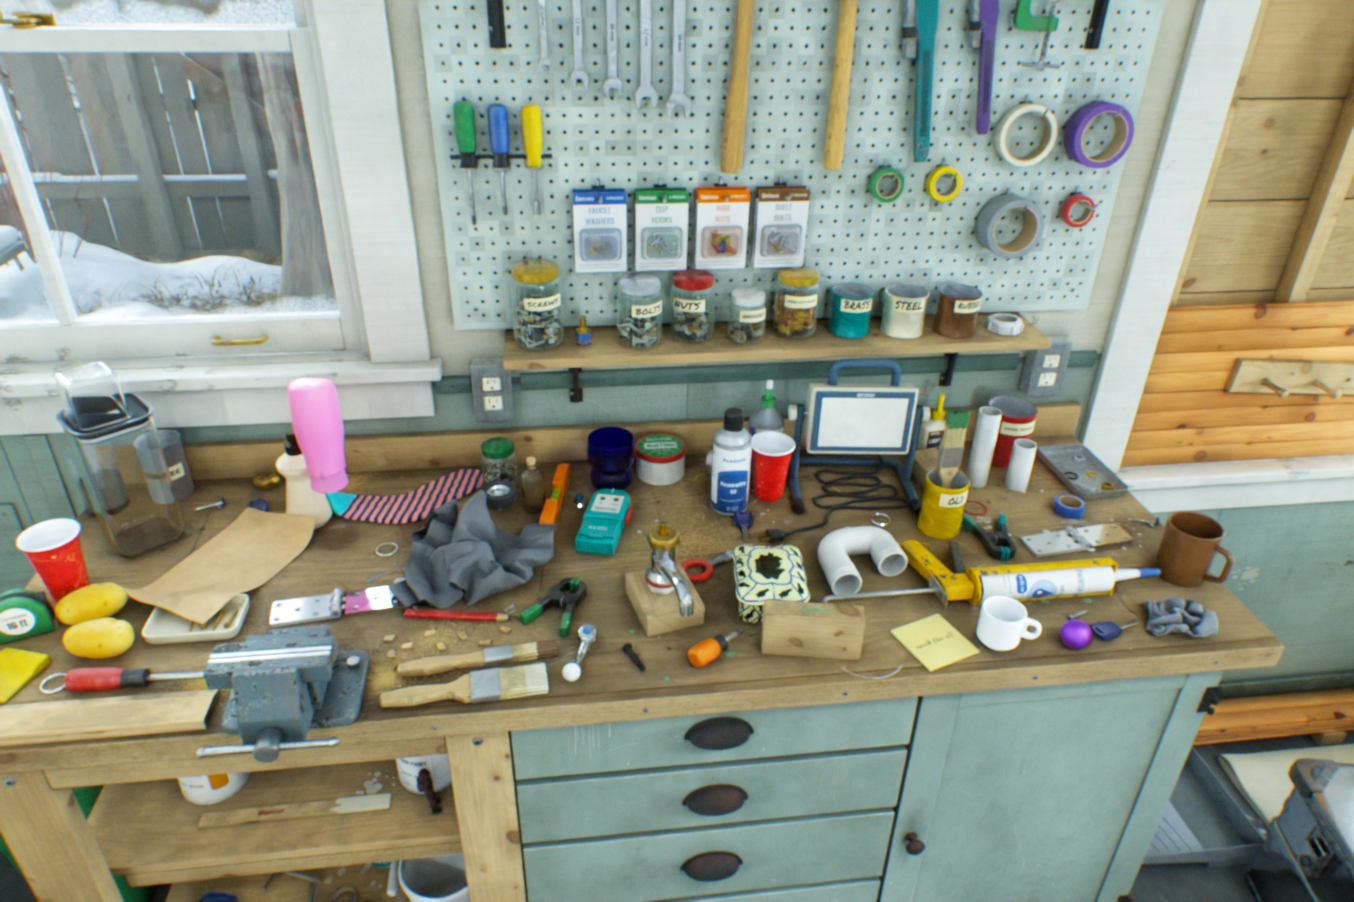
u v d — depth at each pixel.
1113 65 1.524
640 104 1.434
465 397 1.701
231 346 1.633
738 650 1.332
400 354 1.621
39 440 1.632
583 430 1.744
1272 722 2.306
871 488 1.701
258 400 1.634
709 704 1.267
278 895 1.788
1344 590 2.265
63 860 1.328
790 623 1.293
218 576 1.453
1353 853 1.694
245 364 1.615
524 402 1.722
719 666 1.303
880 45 1.461
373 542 1.540
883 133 1.532
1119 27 1.494
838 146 1.487
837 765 1.441
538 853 1.455
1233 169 1.736
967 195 1.605
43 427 1.608
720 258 1.574
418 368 1.612
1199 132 1.604
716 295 1.641
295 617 1.365
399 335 1.604
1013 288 1.707
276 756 1.100
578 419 1.754
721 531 1.584
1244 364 1.865
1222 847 2.097
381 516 1.590
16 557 1.742
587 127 1.467
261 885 1.805
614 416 1.761
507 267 1.564
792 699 1.283
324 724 1.189
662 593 1.381
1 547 1.727
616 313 1.631
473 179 1.484
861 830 1.530
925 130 1.495
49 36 1.361
